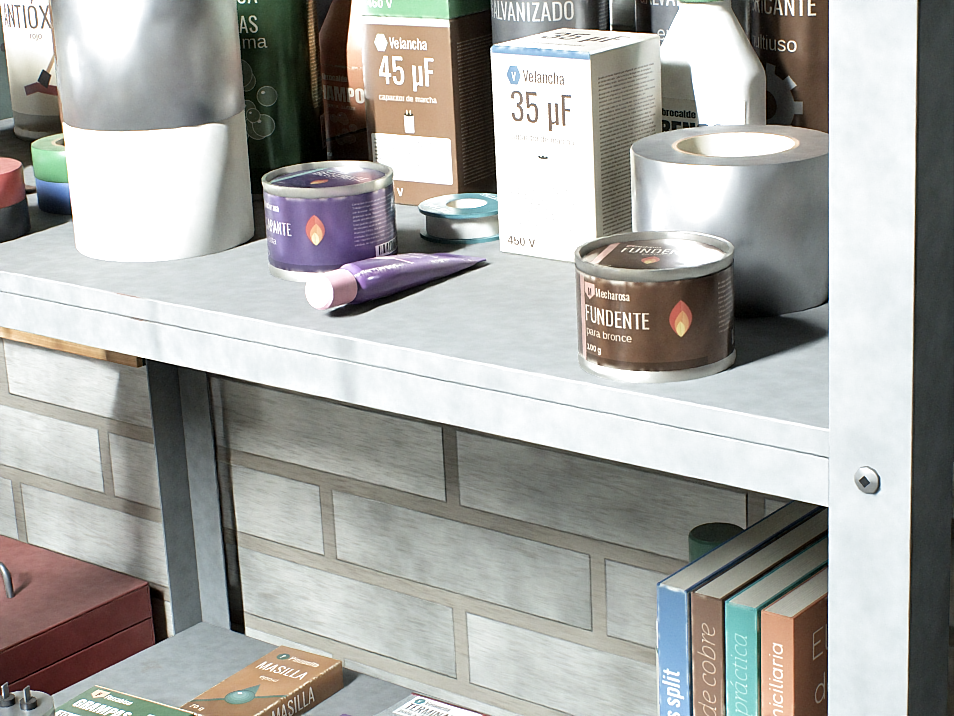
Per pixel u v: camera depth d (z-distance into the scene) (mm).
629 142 1031
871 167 735
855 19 723
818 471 787
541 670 1559
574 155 1015
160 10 1044
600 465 1469
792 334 899
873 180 736
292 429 1664
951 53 733
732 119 1056
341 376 938
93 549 1877
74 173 1090
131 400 1785
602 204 1021
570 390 854
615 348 844
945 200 747
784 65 1091
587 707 1539
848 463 774
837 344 763
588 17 1109
